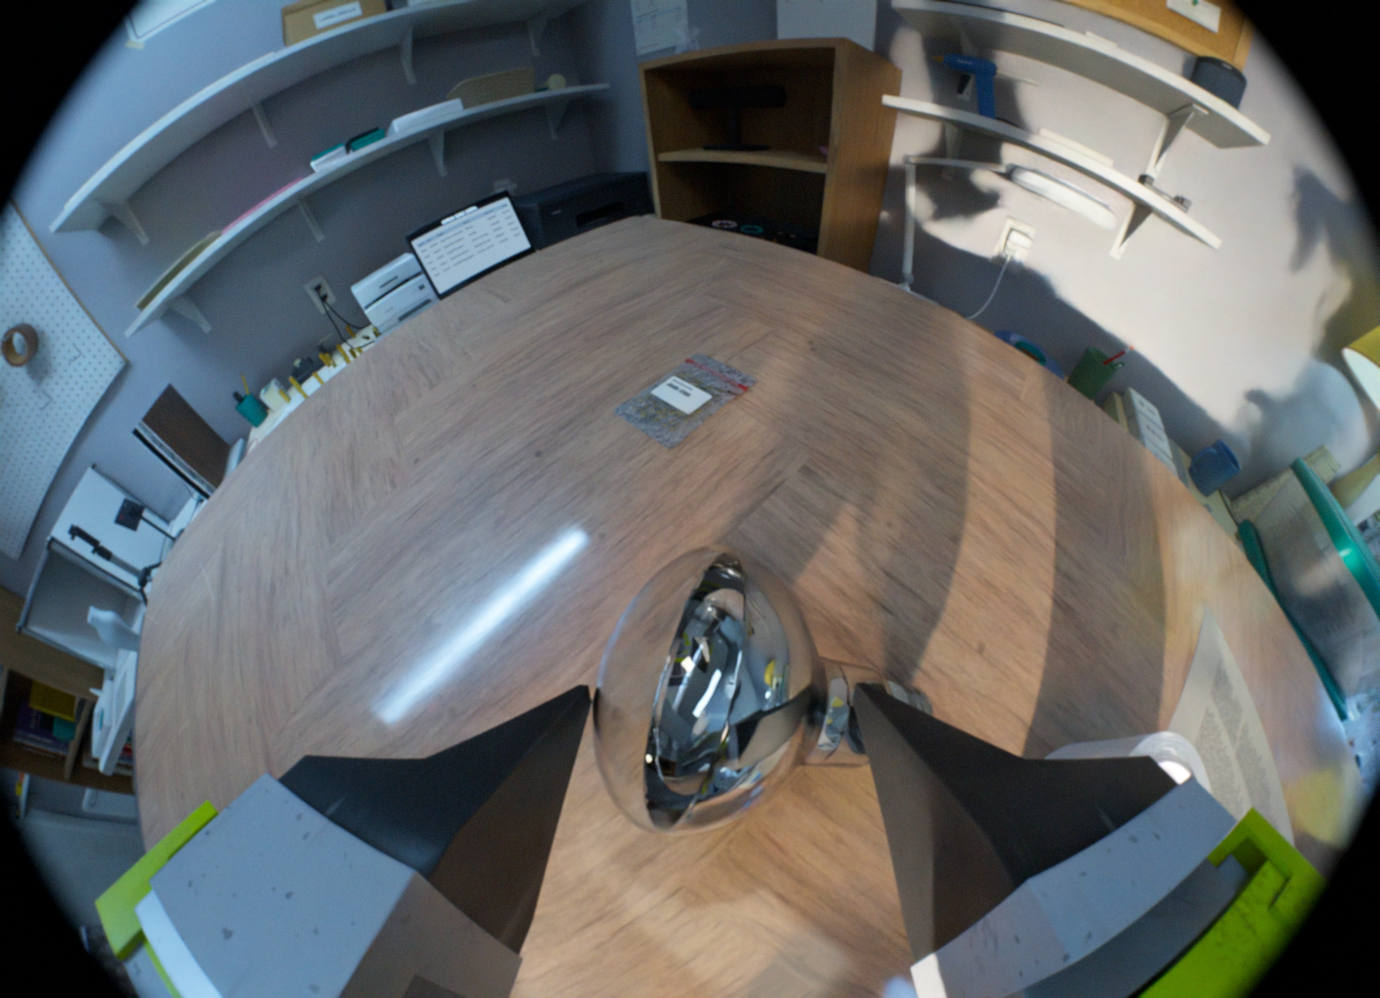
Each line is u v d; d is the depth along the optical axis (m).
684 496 0.171
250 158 0.261
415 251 0.644
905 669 0.120
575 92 0.646
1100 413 0.188
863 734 0.069
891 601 0.135
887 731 0.058
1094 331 0.425
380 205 0.639
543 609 0.145
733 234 0.381
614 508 0.170
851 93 0.317
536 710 0.068
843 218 0.527
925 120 0.393
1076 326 0.453
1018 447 0.173
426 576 0.157
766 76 0.484
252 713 0.109
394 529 0.175
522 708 0.123
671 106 0.533
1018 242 0.428
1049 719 0.095
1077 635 0.111
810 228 0.716
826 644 0.129
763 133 0.616
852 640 0.129
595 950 0.070
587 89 0.651
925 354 0.225
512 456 0.195
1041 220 0.379
